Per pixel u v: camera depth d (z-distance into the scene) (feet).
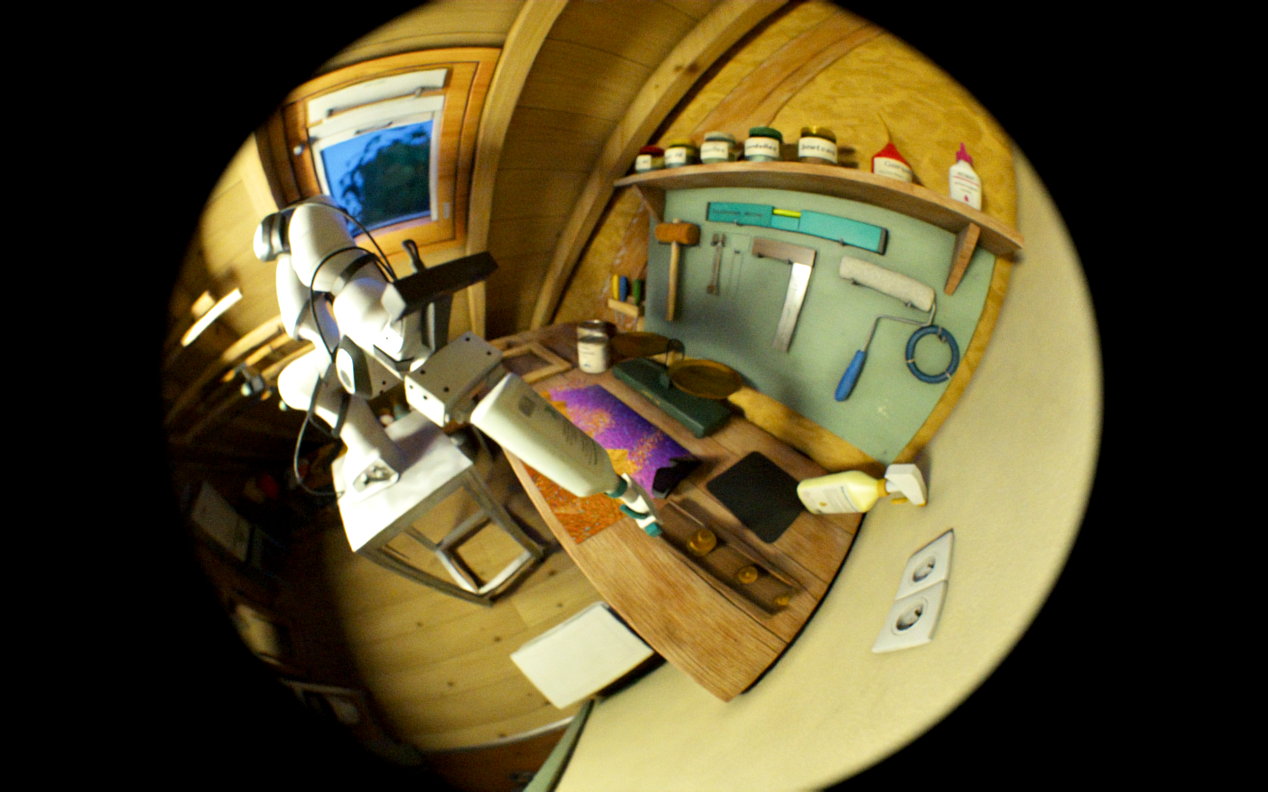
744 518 1.471
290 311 0.643
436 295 0.558
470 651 1.857
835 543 1.218
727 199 1.504
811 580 1.038
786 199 1.188
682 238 1.806
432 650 1.645
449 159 1.131
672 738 0.366
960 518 0.376
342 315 0.614
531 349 3.403
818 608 0.914
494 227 2.313
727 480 1.744
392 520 1.260
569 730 0.696
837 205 0.959
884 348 1.126
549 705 1.355
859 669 0.246
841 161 0.787
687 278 2.167
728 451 2.004
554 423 0.816
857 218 0.909
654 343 2.684
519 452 0.726
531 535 3.793
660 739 0.383
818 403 1.650
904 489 0.786
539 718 1.121
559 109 1.130
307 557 1.804
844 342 1.344
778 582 1.046
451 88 0.485
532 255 3.175
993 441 0.355
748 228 1.517
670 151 1.284
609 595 1.077
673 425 2.265
